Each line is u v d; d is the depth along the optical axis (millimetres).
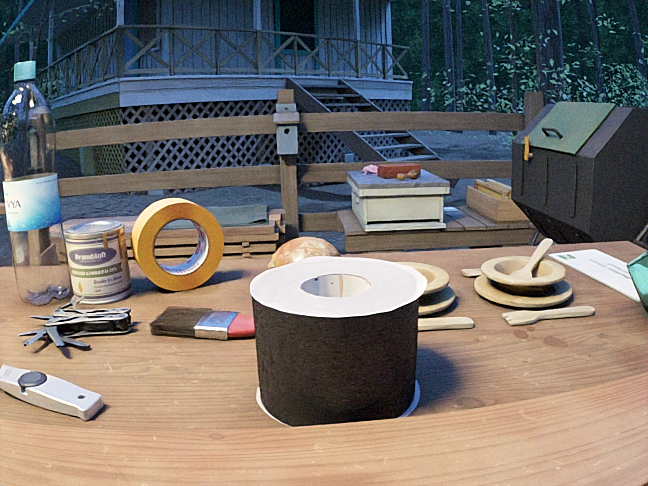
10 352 503
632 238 1375
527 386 424
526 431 330
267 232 2592
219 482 296
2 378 408
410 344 390
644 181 1333
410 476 297
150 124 3128
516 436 326
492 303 623
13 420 372
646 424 305
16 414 382
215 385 453
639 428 303
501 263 673
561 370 444
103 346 530
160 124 3132
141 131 3136
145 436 342
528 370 452
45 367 475
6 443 310
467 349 505
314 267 464
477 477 289
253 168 3232
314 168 3250
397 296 386
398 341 376
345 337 357
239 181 3247
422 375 460
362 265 465
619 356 454
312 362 365
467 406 403
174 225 2657
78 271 643
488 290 632
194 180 3231
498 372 454
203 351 522
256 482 297
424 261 809
